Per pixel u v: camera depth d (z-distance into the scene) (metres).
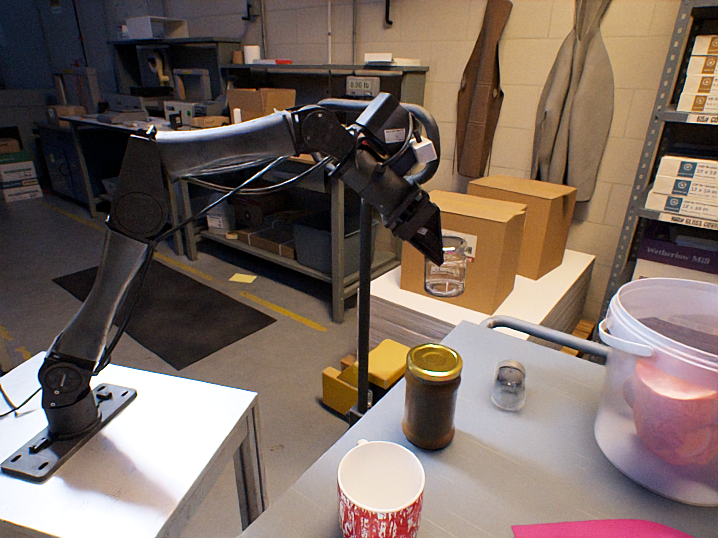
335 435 1.745
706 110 1.478
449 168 2.613
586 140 2.037
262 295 2.798
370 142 0.644
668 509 0.514
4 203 4.540
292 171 2.337
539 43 2.130
